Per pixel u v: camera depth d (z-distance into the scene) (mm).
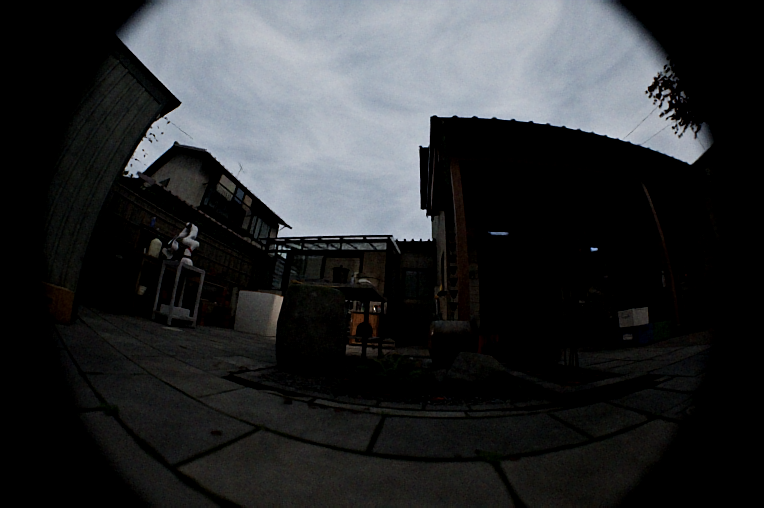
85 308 1168
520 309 3777
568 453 329
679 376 466
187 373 749
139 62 859
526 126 2337
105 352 549
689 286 1559
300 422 576
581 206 3699
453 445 480
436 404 859
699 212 1924
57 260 602
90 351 470
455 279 1897
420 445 489
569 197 3512
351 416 682
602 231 3855
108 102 764
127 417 271
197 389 618
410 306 6894
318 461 381
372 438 523
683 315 1493
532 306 3783
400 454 442
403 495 285
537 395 830
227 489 218
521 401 800
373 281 2474
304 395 844
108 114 803
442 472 358
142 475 150
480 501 248
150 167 7626
